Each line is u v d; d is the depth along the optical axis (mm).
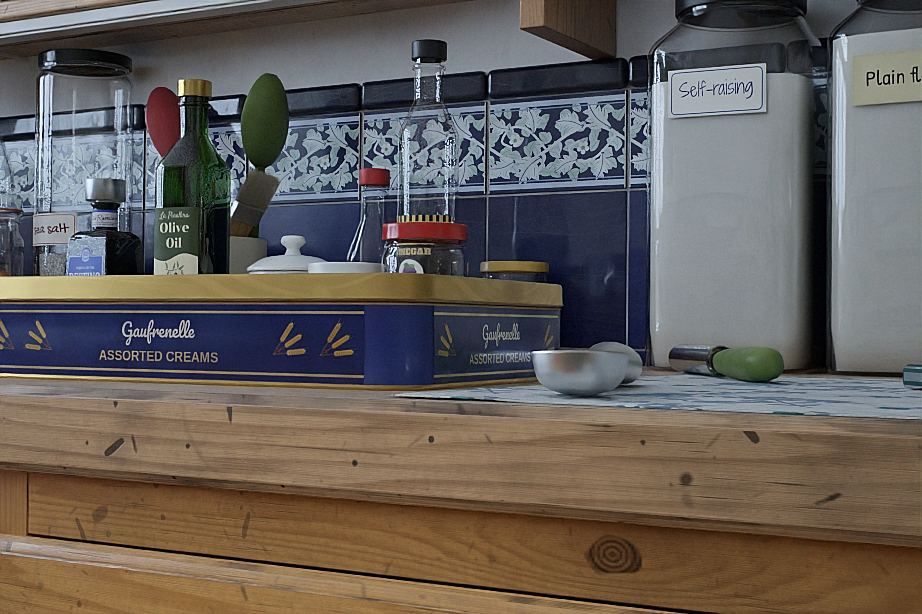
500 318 840
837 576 576
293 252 1283
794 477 557
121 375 826
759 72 1072
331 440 671
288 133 1482
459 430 635
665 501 584
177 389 741
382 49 1434
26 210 1678
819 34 1206
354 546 697
